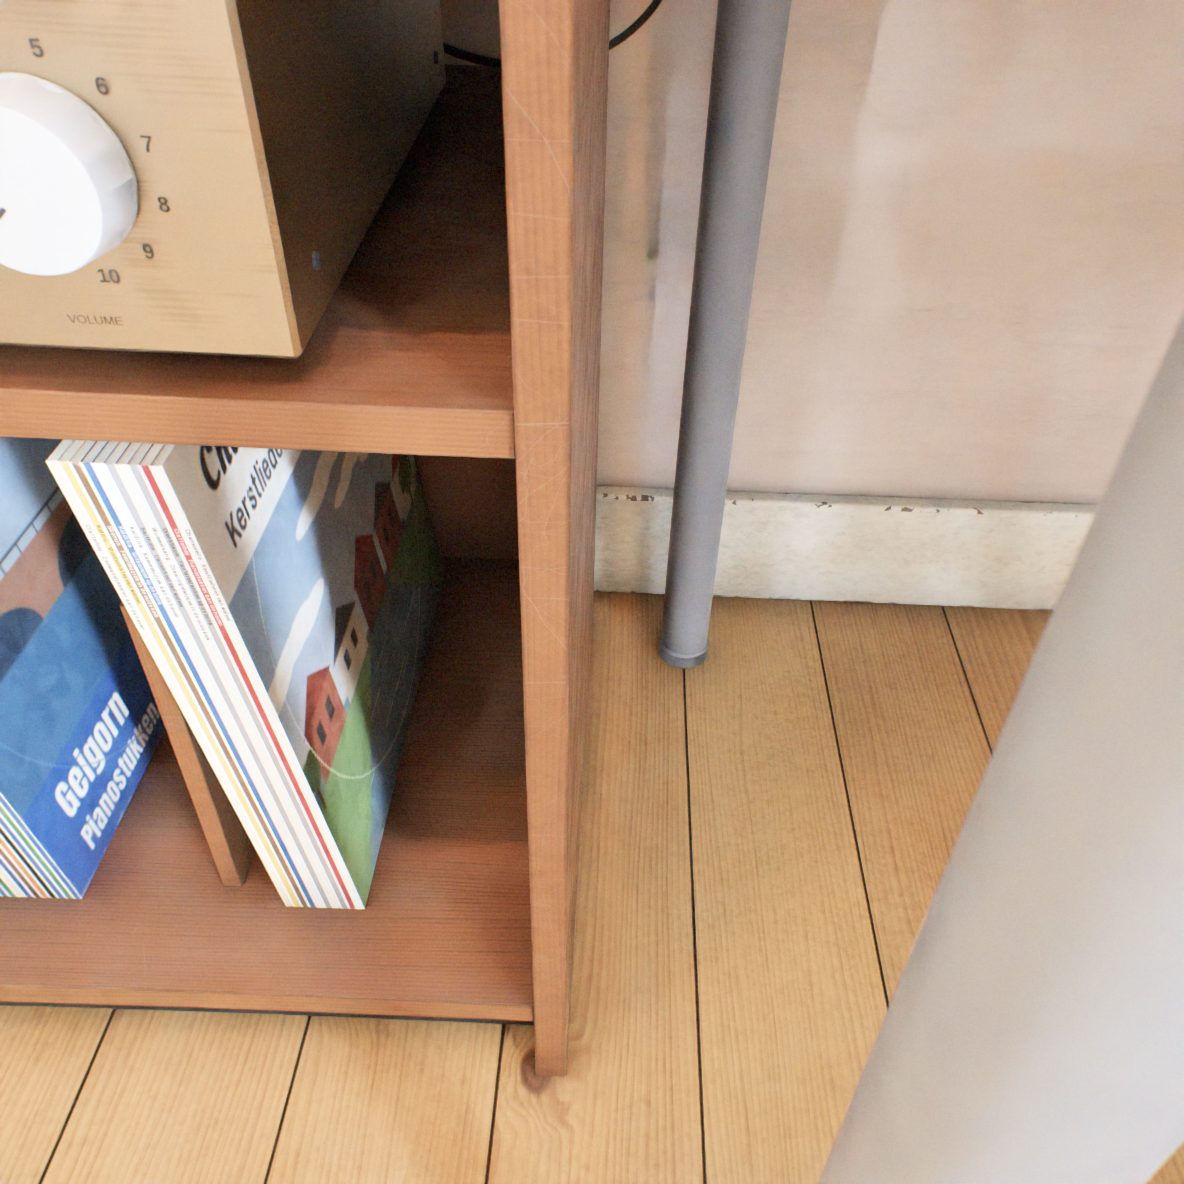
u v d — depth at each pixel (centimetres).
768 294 77.1
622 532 90.0
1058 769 10.6
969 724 83.2
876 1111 16.6
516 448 32.7
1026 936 11.8
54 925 59.9
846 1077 61.5
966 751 81.1
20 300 31.2
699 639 86.0
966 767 79.8
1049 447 84.8
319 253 33.5
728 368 69.3
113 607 66.0
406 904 61.2
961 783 78.6
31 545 58.4
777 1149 58.4
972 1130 14.1
